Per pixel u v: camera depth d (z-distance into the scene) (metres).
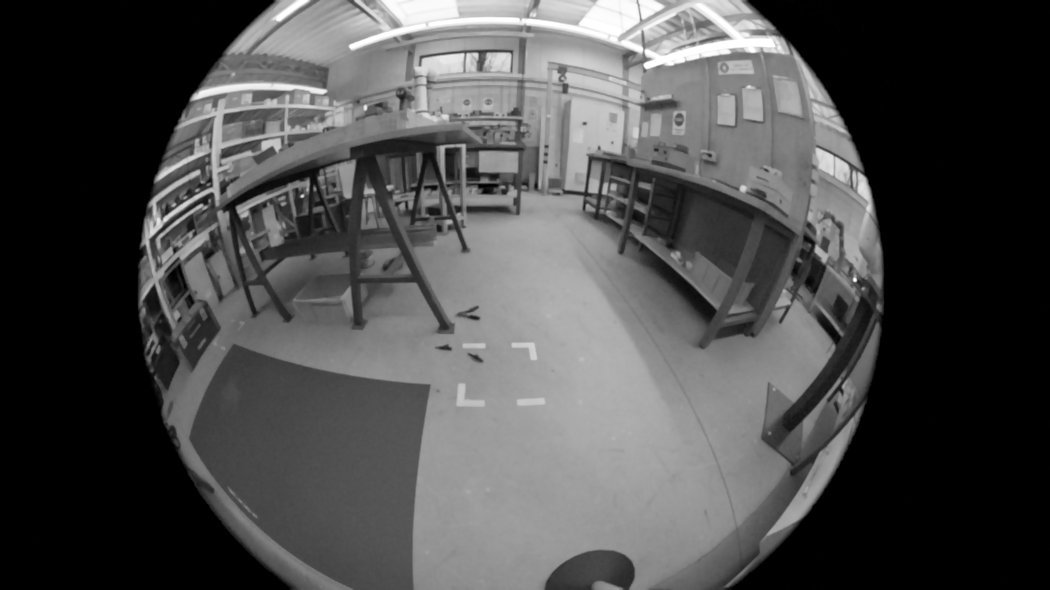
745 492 0.260
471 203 3.414
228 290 1.143
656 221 2.220
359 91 3.200
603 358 0.967
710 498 0.329
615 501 0.443
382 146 0.704
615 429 0.672
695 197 1.556
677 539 0.247
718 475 0.395
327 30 1.027
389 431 0.626
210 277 0.912
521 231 2.329
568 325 1.155
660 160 1.386
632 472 0.520
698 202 1.530
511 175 4.854
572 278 1.560
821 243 1.335
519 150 2.406
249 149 1.163
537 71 3.469
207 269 0.854
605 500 0.453
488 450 0.621
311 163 0.835
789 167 0.488
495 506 0.458
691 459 0.499
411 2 1.368
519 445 0.640
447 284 1.438
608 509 0.423
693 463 0.482
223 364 0.544
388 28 1.630
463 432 0.670
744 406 0.609
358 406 0.681
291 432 0.484
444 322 1.057
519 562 0.294
